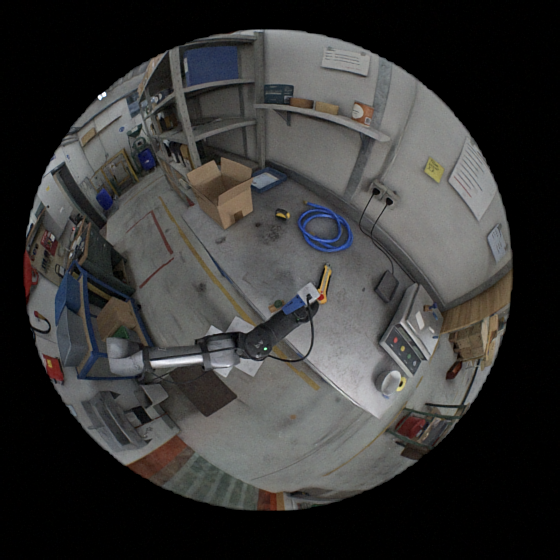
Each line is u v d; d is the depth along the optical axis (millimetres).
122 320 916
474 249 207
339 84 235
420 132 179
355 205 712
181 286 1497
